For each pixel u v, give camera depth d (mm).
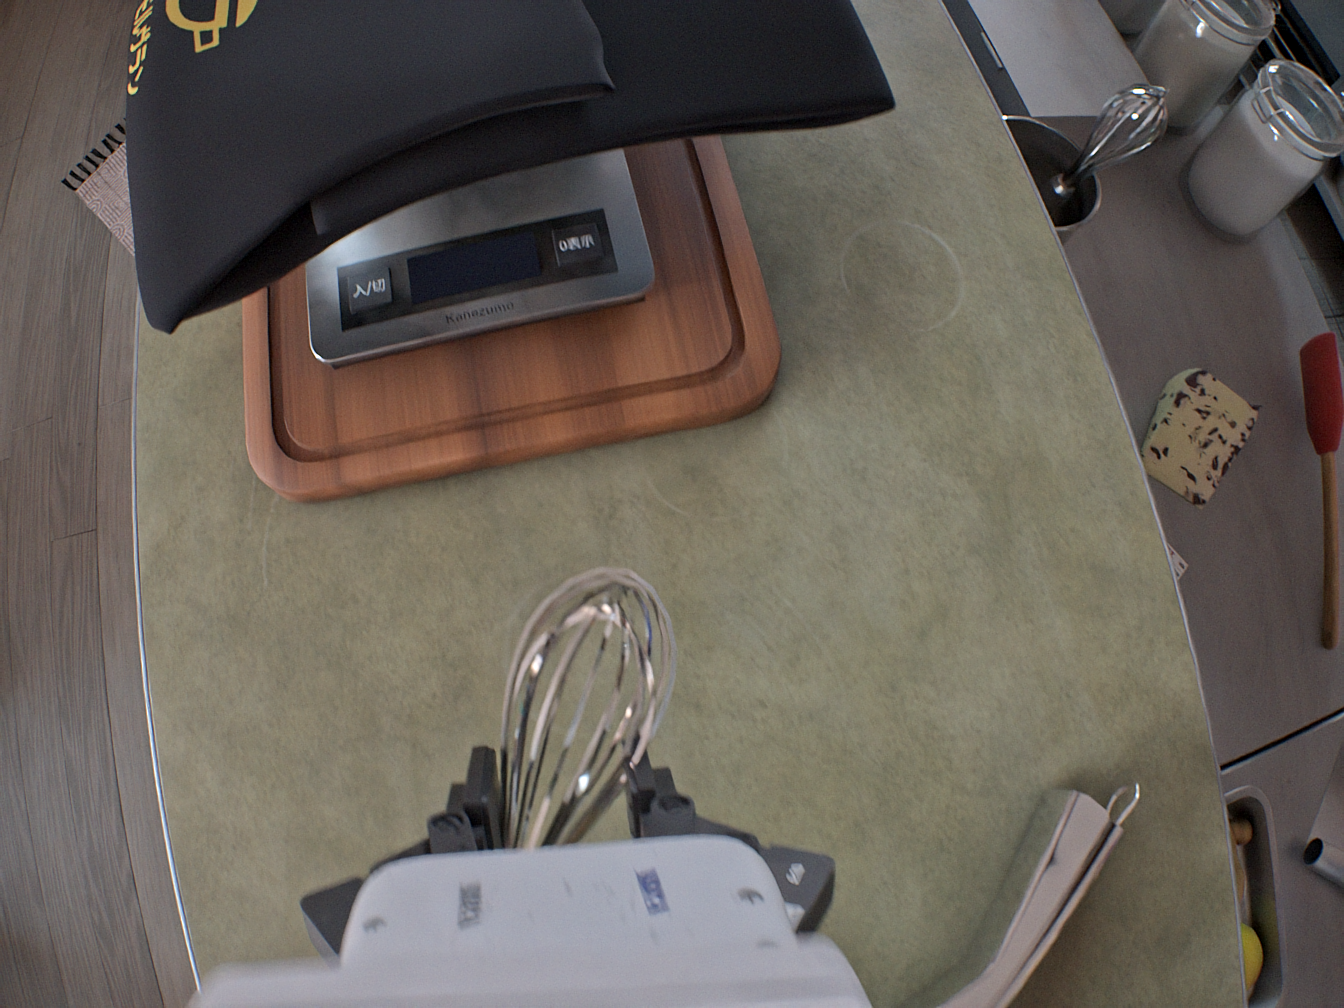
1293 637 577
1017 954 314
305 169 267
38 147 1646
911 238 429
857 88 306
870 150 443
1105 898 346
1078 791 359
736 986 67
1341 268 1598
